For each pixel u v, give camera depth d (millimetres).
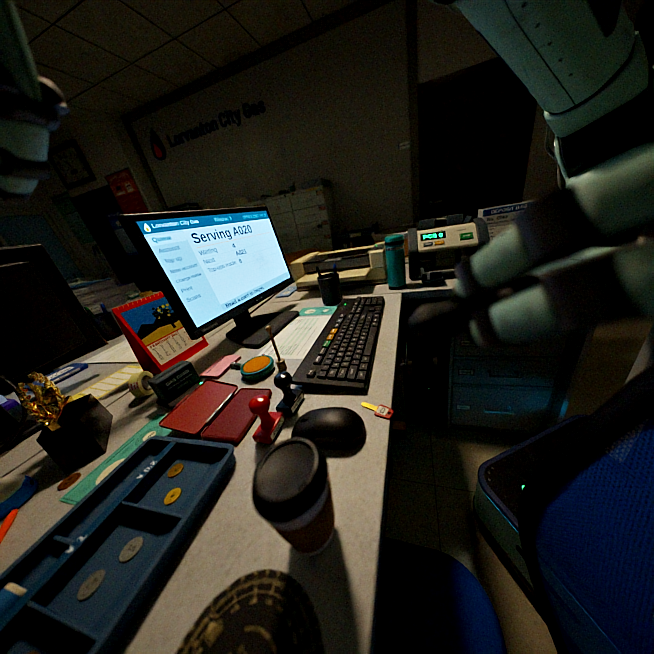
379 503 248
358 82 2363
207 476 303
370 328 574
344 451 310
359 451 306
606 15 261
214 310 573
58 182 3680
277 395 437
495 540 696
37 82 159
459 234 833
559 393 897
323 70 2390
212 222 586
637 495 190
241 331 720
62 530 265
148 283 4463
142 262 4248
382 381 421
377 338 563
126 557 239
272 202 2756
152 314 589
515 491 657
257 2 1933
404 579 391
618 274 77
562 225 85
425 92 2272
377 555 211
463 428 1128
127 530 264
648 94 325
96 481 334
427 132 2510
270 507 166
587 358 1417
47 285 527
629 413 197
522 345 818
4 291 457
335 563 211
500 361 904
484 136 2404
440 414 1239
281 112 2654
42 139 173
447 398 1058
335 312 703
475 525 805
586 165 405
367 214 2918
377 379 428
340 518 242
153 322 587
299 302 927
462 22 2011
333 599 192
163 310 613
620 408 203
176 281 497
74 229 4058
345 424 311
